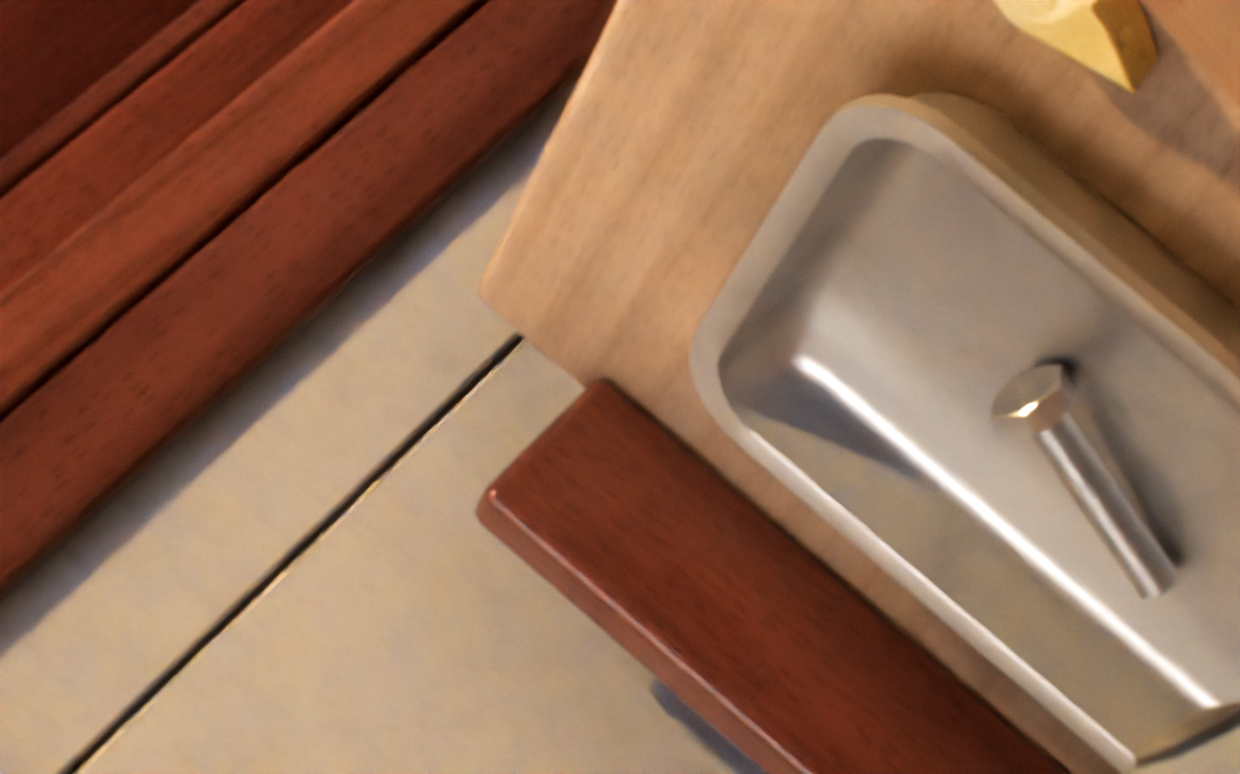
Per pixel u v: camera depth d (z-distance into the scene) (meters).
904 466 0.767
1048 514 0.752
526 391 0.890
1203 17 0.586
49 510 0.818
